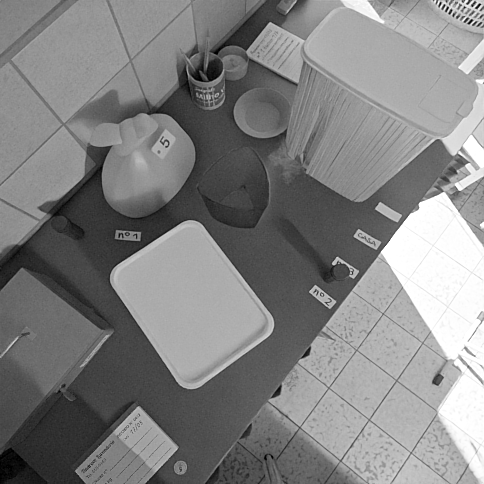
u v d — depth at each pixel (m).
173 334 0.548
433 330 1.545
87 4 0.487
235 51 0.811
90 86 0.588
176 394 0.663
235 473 1.423
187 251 0.577
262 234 0.731
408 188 0.753
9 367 0.593
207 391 0.664
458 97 0.466
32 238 0.729
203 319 0.553
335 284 0.708
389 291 1.582
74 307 0.623
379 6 1.918
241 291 0.563
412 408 1.476
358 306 1.567
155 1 0.581
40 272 0.714
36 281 0.624
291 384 1.497
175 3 0.620
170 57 0.706
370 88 0.469
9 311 0.613
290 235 0.730
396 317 1.557
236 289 0.564
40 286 0.622
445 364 1.505
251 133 0.764
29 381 0.588
